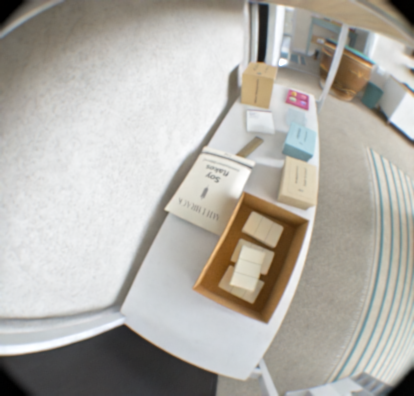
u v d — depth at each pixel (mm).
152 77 226
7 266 74
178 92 314
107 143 208
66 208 171
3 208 74
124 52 148
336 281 407
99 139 191
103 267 276
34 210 120
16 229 94
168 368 247
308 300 403
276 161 450
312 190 337
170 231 395
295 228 354
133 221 342
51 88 89
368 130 712
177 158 434
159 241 387
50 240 149
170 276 345
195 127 461
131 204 317
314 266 453
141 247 408
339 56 336
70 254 189
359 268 401
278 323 262
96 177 211
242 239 362
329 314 356
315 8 156
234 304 279
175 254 368
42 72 66
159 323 292
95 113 165
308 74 1128
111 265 301
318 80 1062
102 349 205
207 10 216
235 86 650
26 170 99
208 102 471
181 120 376
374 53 408
